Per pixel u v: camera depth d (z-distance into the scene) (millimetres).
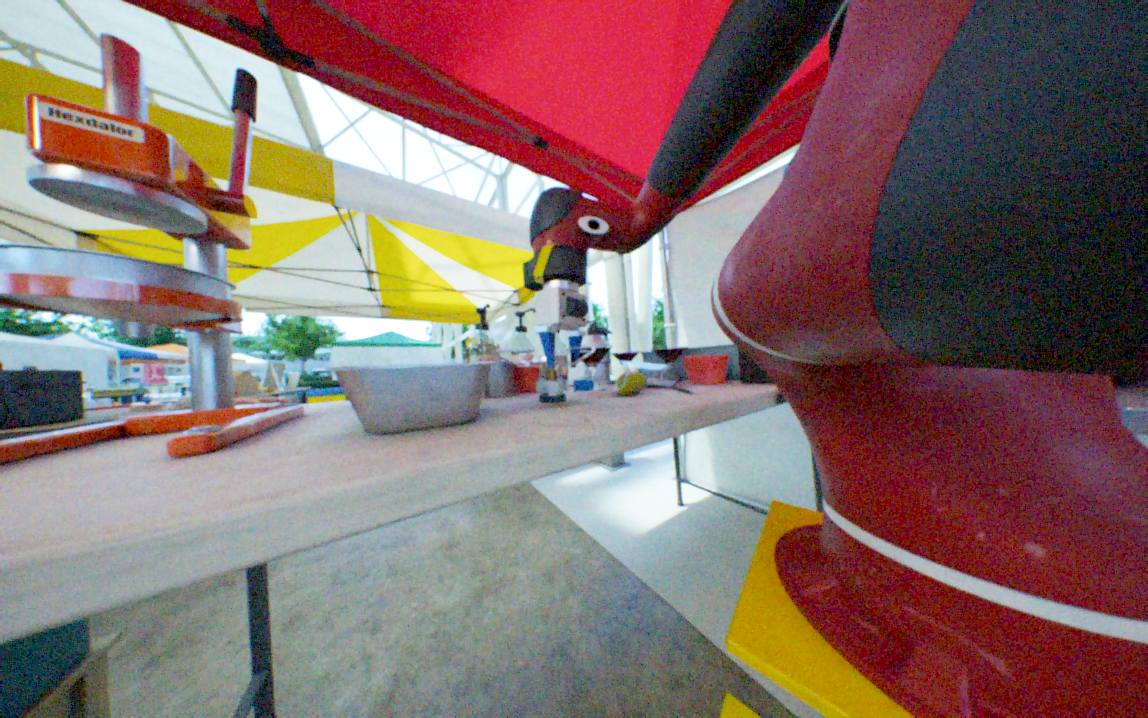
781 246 90
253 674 457
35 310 225
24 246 190
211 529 116
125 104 243
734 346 692
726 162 1163
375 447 206
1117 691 112
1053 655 121
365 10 723
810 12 201
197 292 243
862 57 55
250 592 459
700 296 1310
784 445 1047
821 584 195
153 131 238
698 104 262
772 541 265
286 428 299
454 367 260
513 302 3438
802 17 203
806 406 206
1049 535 122
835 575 196
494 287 3368
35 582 94
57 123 212
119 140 227
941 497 145
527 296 3046
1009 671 128
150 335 248
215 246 339
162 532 109
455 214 1483
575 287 374
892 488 161
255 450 212
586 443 232
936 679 137
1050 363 58
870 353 97
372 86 739
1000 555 130
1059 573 120
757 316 129
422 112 827
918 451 153
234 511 121
